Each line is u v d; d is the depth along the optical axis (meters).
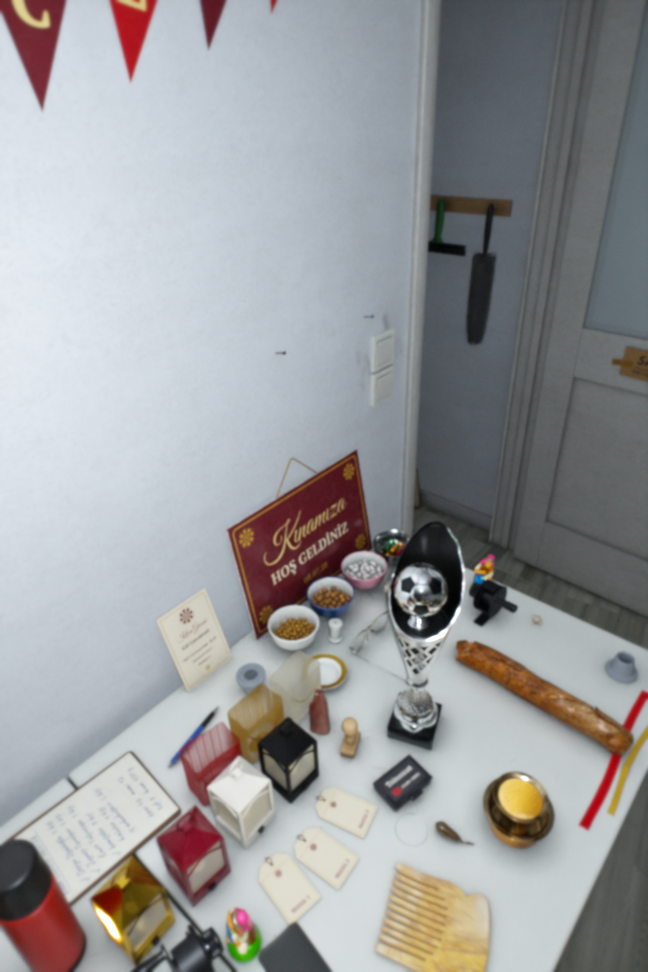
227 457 1.134
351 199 1.155
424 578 0.894
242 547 1.214
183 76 0.830
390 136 1.179
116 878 0.802
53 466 0.876
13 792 1.017
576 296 1.997
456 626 1.303
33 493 0.867
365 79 1.081
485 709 1.126
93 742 1.118
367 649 1.259
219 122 0.894
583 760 1.034
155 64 0.797
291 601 1.349
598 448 2.176
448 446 2.766
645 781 1.773
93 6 0.720
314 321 1.190
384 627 1.309
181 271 0.929
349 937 0.830
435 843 0.929
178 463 1.050
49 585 0.937
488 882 0.881
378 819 0.963
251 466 1.192
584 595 2.428
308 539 1.354
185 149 0.868
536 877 0.884
